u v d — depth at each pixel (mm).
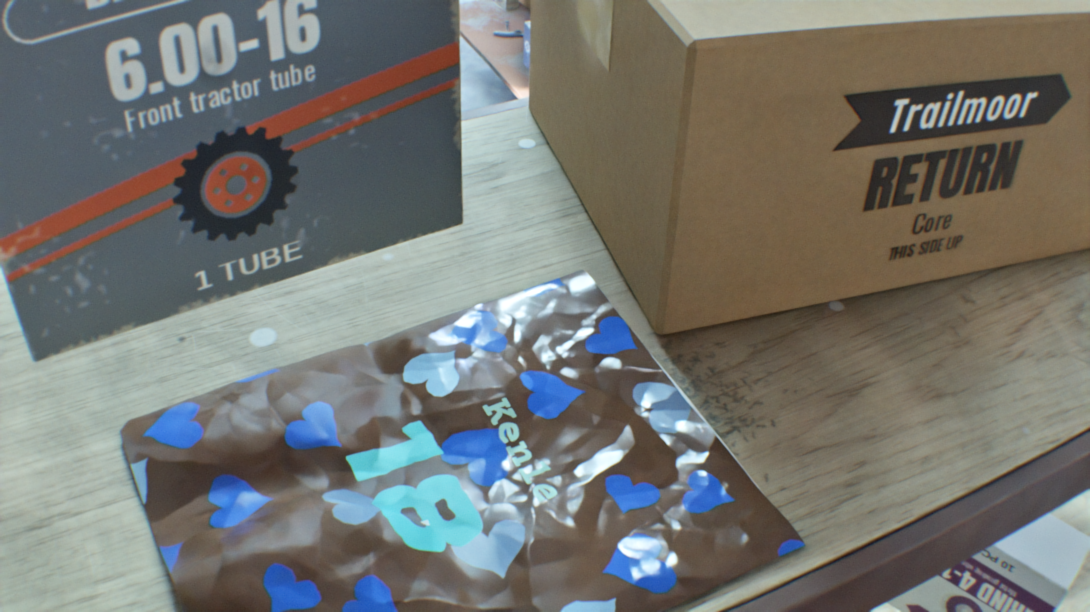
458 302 564
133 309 534
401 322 552
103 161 478
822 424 507
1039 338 555
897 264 565
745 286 541
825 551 453
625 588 430
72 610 418
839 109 486
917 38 472
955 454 494
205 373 522
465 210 622
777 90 469
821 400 519
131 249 514
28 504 457
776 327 556
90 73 450
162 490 462
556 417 500
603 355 533
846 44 463
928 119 505
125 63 456
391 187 571
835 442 499
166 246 523
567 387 516
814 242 536
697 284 530
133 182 493
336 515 443
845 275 558
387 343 536
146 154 488
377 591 421
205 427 478
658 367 527
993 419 510
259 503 460
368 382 513
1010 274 594
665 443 494
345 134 537
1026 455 493
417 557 435
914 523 465
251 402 489
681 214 499
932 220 551
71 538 445
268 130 514
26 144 453
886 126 500
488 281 577
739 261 529
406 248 595
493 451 485
